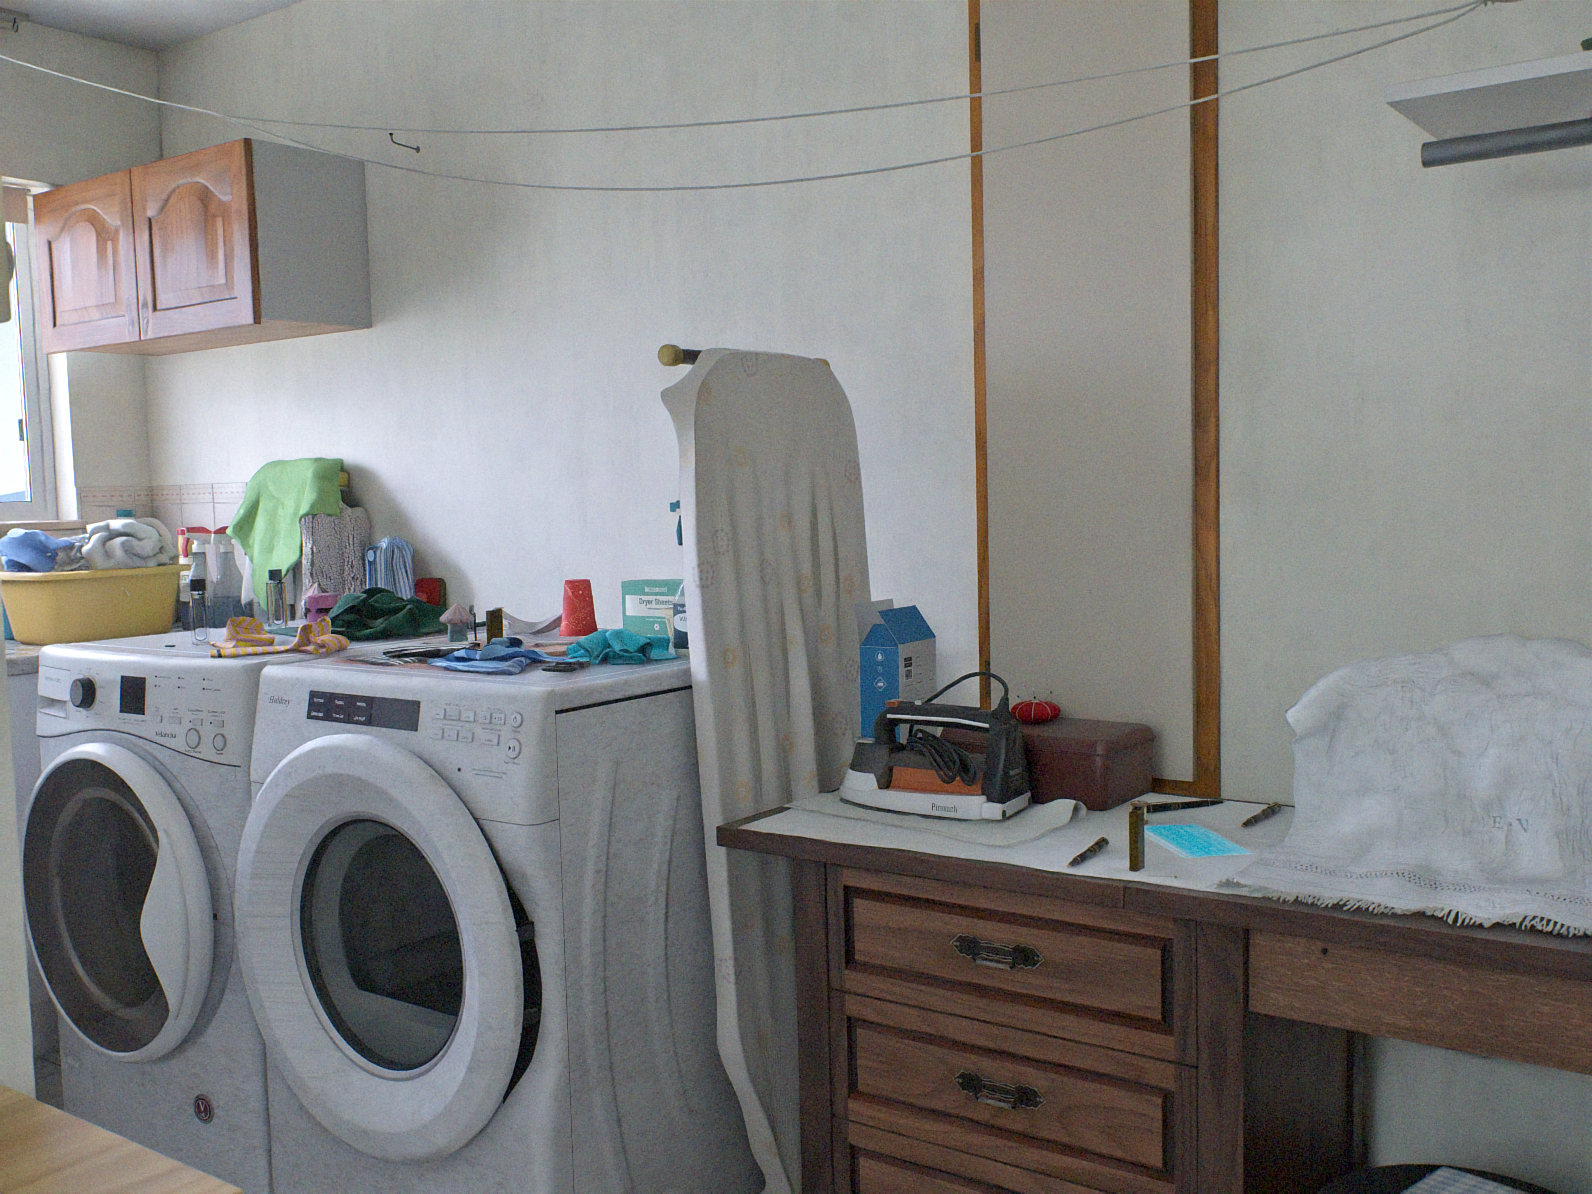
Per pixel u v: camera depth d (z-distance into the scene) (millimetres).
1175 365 2352
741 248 2880
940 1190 2037
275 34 3671
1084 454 2455
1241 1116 1772
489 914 2102
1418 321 2168
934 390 2653
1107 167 2392
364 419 3587
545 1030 2167
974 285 2569
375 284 3524
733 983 2329
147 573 3552
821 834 2112
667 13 2942
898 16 2636
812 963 2133
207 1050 2624
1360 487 2234
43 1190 973
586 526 3182
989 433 2555
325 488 3520
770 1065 2405
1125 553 2426
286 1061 2416
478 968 2119
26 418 3976
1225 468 2353
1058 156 2440
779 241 2826
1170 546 2380
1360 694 1913
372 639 2872
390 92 3440
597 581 3175
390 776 2203
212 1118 2629
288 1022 2425
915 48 2621
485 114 3263
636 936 2292
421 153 3394
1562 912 1621
